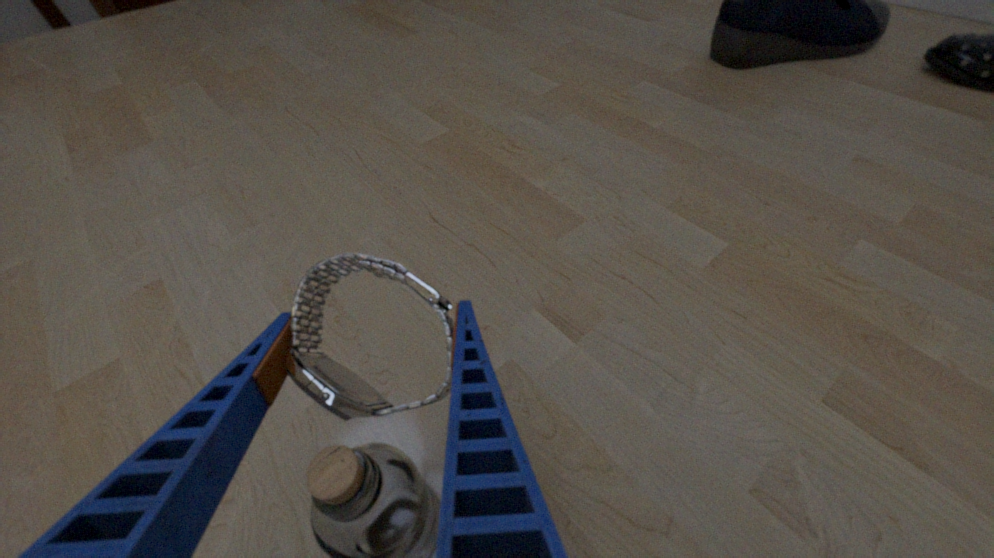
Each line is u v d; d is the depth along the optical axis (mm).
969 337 251
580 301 281
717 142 394
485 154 398
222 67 555
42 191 390
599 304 279
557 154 393
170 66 564
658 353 253
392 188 370
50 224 358
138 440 232
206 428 100
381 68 532
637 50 534
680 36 556
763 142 391
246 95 499
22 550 200
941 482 202
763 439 218
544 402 236
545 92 472
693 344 256
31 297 305
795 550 187
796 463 210
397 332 271
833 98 437
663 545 190
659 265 299
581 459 216
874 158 368
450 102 466
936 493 199
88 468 224
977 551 184
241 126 452
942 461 208
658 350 255
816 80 463
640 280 291
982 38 433
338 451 126
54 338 280
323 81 514
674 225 324
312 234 336
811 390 234
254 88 510
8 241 346
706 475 208
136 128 459
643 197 348
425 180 375
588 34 574
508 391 242
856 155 372
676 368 247
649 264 300
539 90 476
